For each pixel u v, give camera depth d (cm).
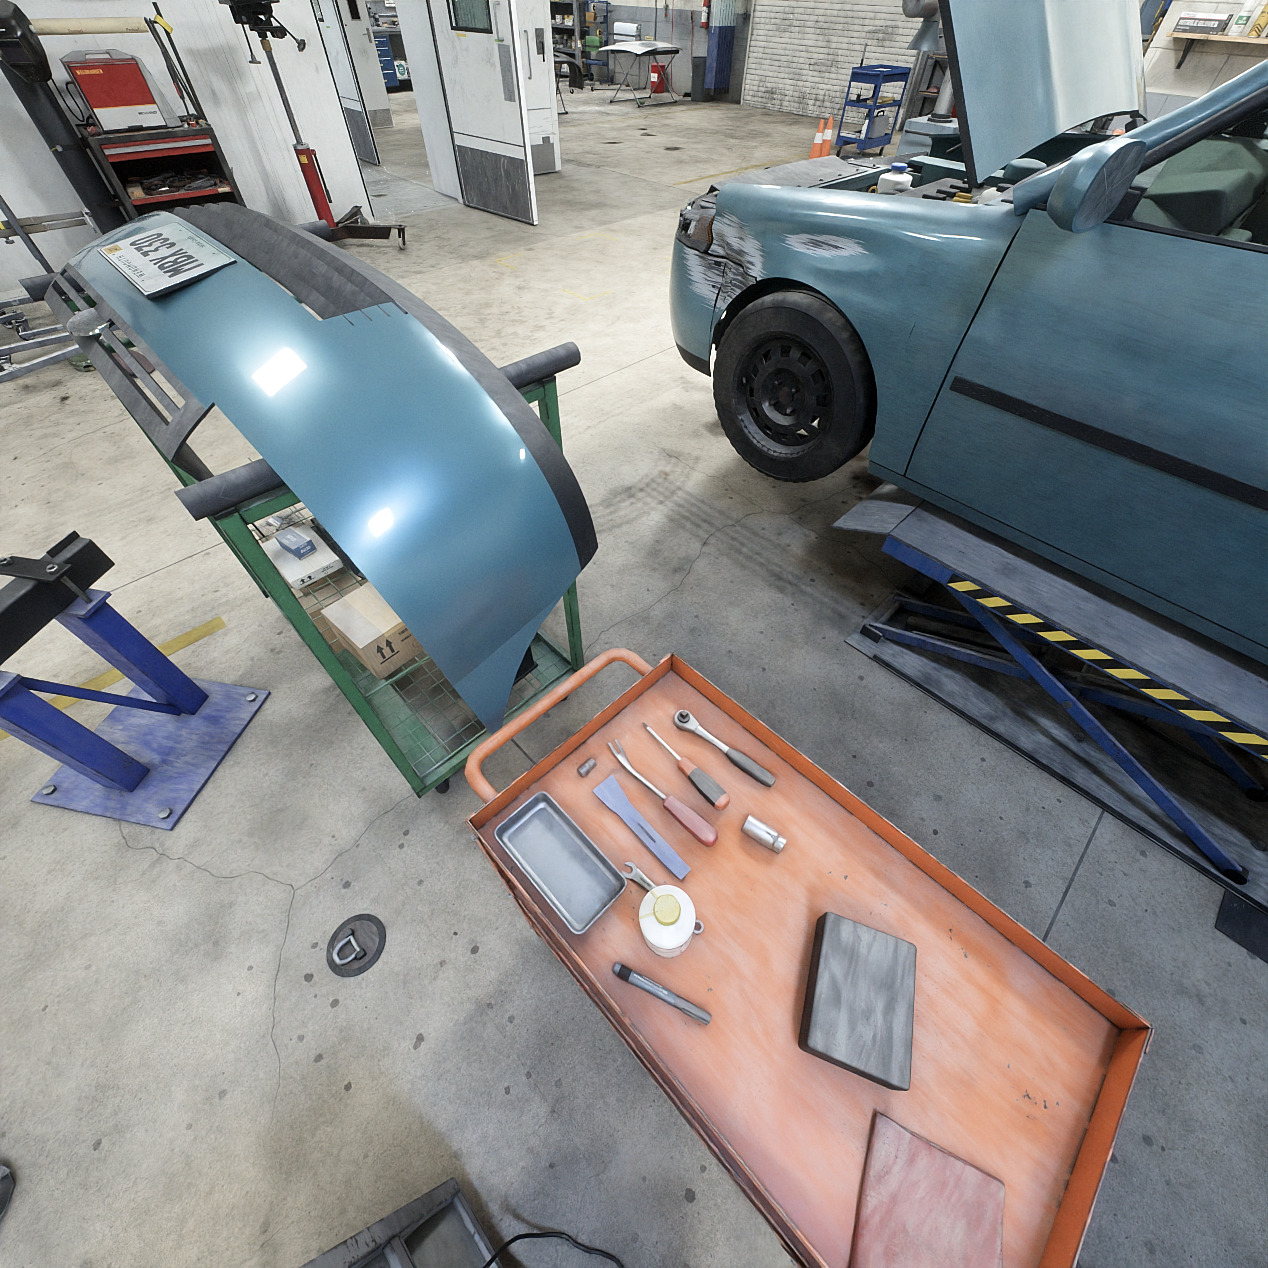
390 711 169.9
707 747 93.9
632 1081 127.0
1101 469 129.1
